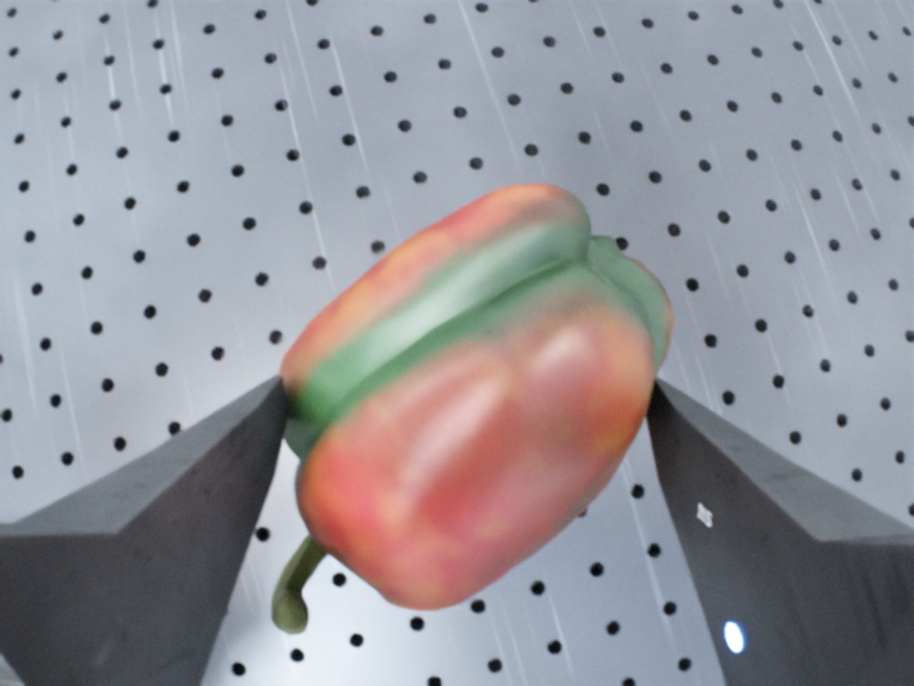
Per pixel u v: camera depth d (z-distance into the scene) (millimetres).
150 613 80
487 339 103
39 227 245
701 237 253
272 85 256
